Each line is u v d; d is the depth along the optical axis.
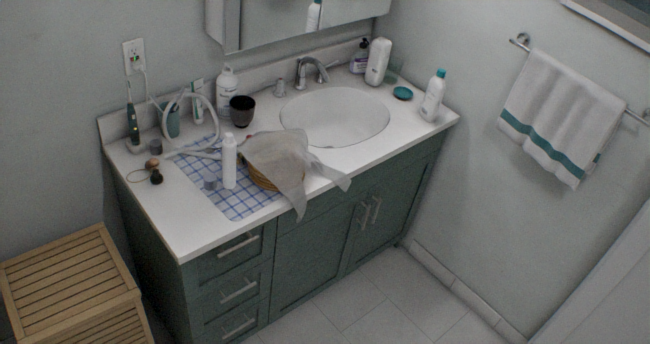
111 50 1.293
